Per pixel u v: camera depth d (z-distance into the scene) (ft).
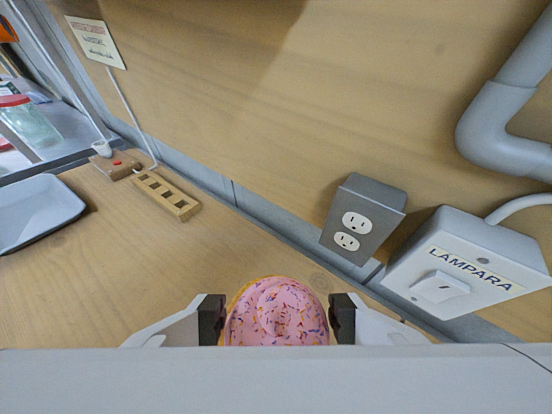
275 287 0.308
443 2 0.394
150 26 0.935
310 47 0.583
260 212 1.827
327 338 0.304
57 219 1.506
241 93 0.844
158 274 1.244
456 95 0.461
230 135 1.063
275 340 0.262
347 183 0.678
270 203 1.630
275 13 0.585
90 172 1.959
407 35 0.451
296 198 1.044
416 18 0.428
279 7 0.570
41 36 1.642
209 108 1.034
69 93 2.807
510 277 0.484
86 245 1.368
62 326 1.020
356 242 0.756
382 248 0.887
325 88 0.626
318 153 0.790
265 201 1.659
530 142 0.400
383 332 0.243
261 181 1.145
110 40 1.199
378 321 0.249
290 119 0.774
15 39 1.794
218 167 1.354
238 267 1.305
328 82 0.611
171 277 1.234
